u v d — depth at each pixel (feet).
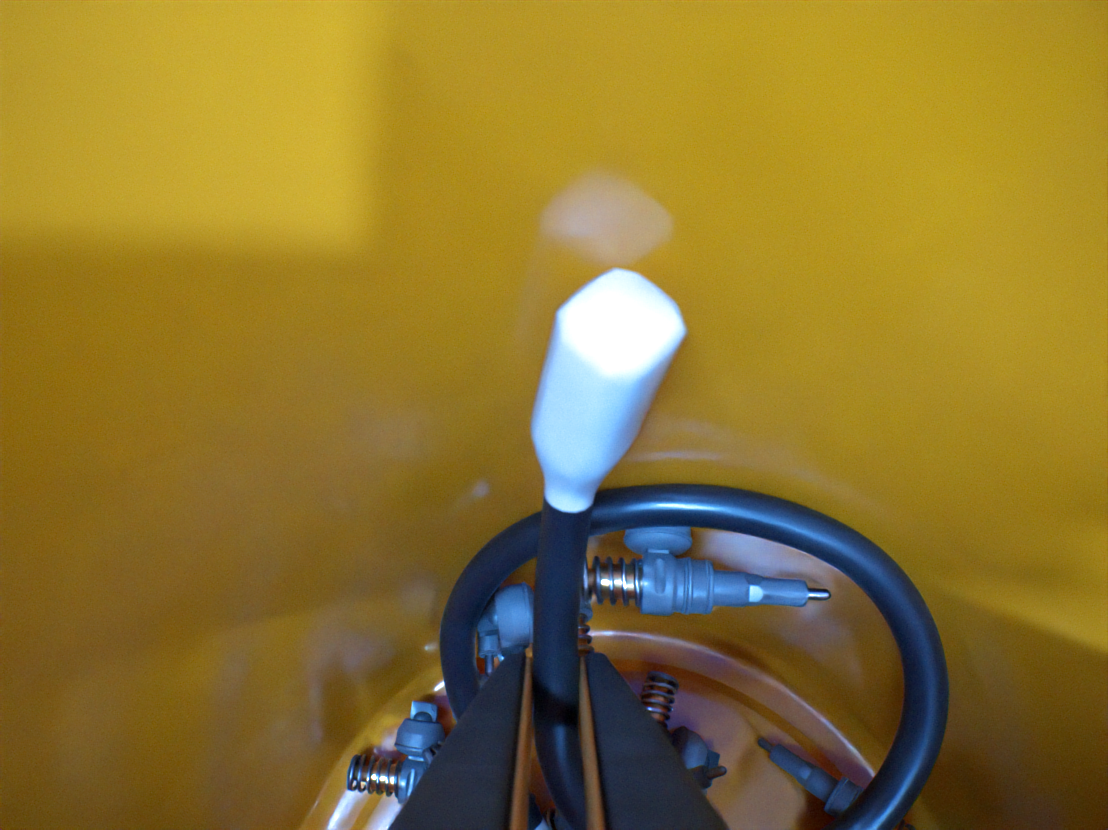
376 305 0.322
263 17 0.211
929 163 0.271
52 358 0.270
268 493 0.402
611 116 0.262
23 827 0.414
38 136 0.213
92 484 0.324
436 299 0.329
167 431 0.328
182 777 0.531
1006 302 0.316
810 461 0.464
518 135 0.265
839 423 0.422
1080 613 0.452
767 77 0.250
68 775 0.429
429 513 0.505
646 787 0.338
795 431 0.440
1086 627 0.456
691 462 0.492
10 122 0.207
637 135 0.270
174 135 0.230
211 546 0.407
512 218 0.298
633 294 0.322
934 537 0.482
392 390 0.376
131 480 0.337
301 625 0.538
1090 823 0.546
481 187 0.282
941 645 0.518
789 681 0.787
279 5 0.209
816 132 0.267
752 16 0.232
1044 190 0.269
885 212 0.294
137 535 0.364
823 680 0.757
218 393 0.326
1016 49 0.232
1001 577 0.475
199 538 0.396
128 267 0.259
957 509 0.448
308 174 0.258
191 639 0.454
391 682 0.743
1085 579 0.431
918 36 0.233
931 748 0.524
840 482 0.474
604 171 0.283
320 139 0.248
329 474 0.416
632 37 0.237
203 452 0.350
